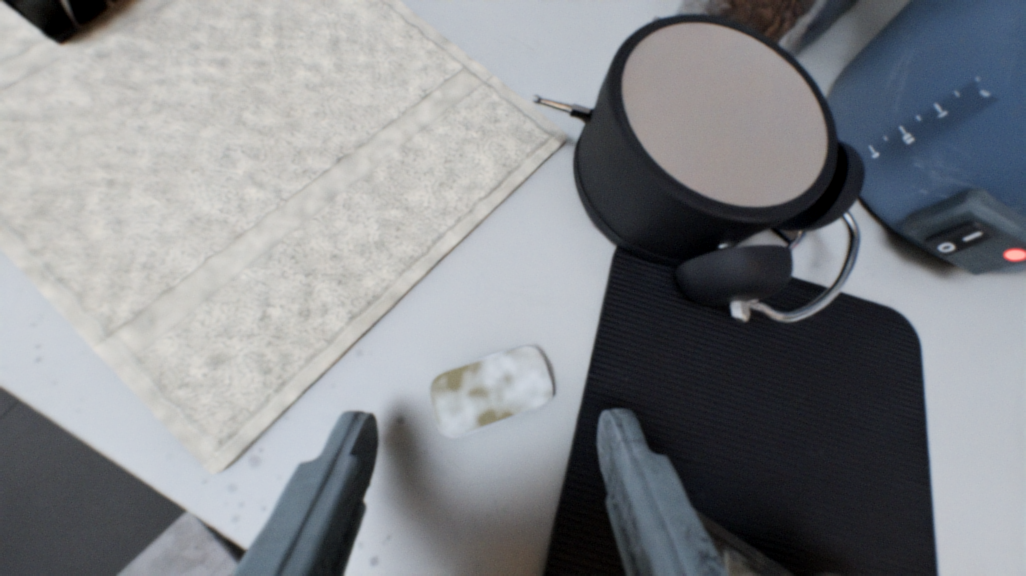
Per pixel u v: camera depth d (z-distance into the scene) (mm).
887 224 236
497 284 193
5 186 174
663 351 188
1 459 848
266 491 154
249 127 198
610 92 157
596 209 195
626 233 188
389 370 174
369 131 206
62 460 861
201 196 184
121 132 189
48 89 191
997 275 234
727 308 200
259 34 217
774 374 192
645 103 159
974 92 170
